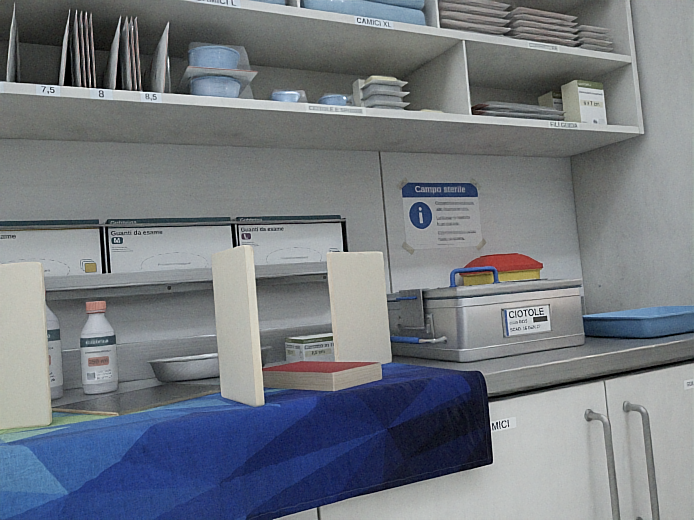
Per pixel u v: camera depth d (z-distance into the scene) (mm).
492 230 1700
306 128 1289
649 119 1614
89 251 1167
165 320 1290
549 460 1007
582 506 1031
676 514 1131
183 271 1234
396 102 1296
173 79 1328
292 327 1398
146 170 1299
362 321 1133
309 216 1376
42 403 797
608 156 1732
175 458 720
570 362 1029
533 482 989
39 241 1130
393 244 1554
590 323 1342
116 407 871
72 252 1153
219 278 903
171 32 1210
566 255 1816
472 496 934
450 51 1405
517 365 1003
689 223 1532
